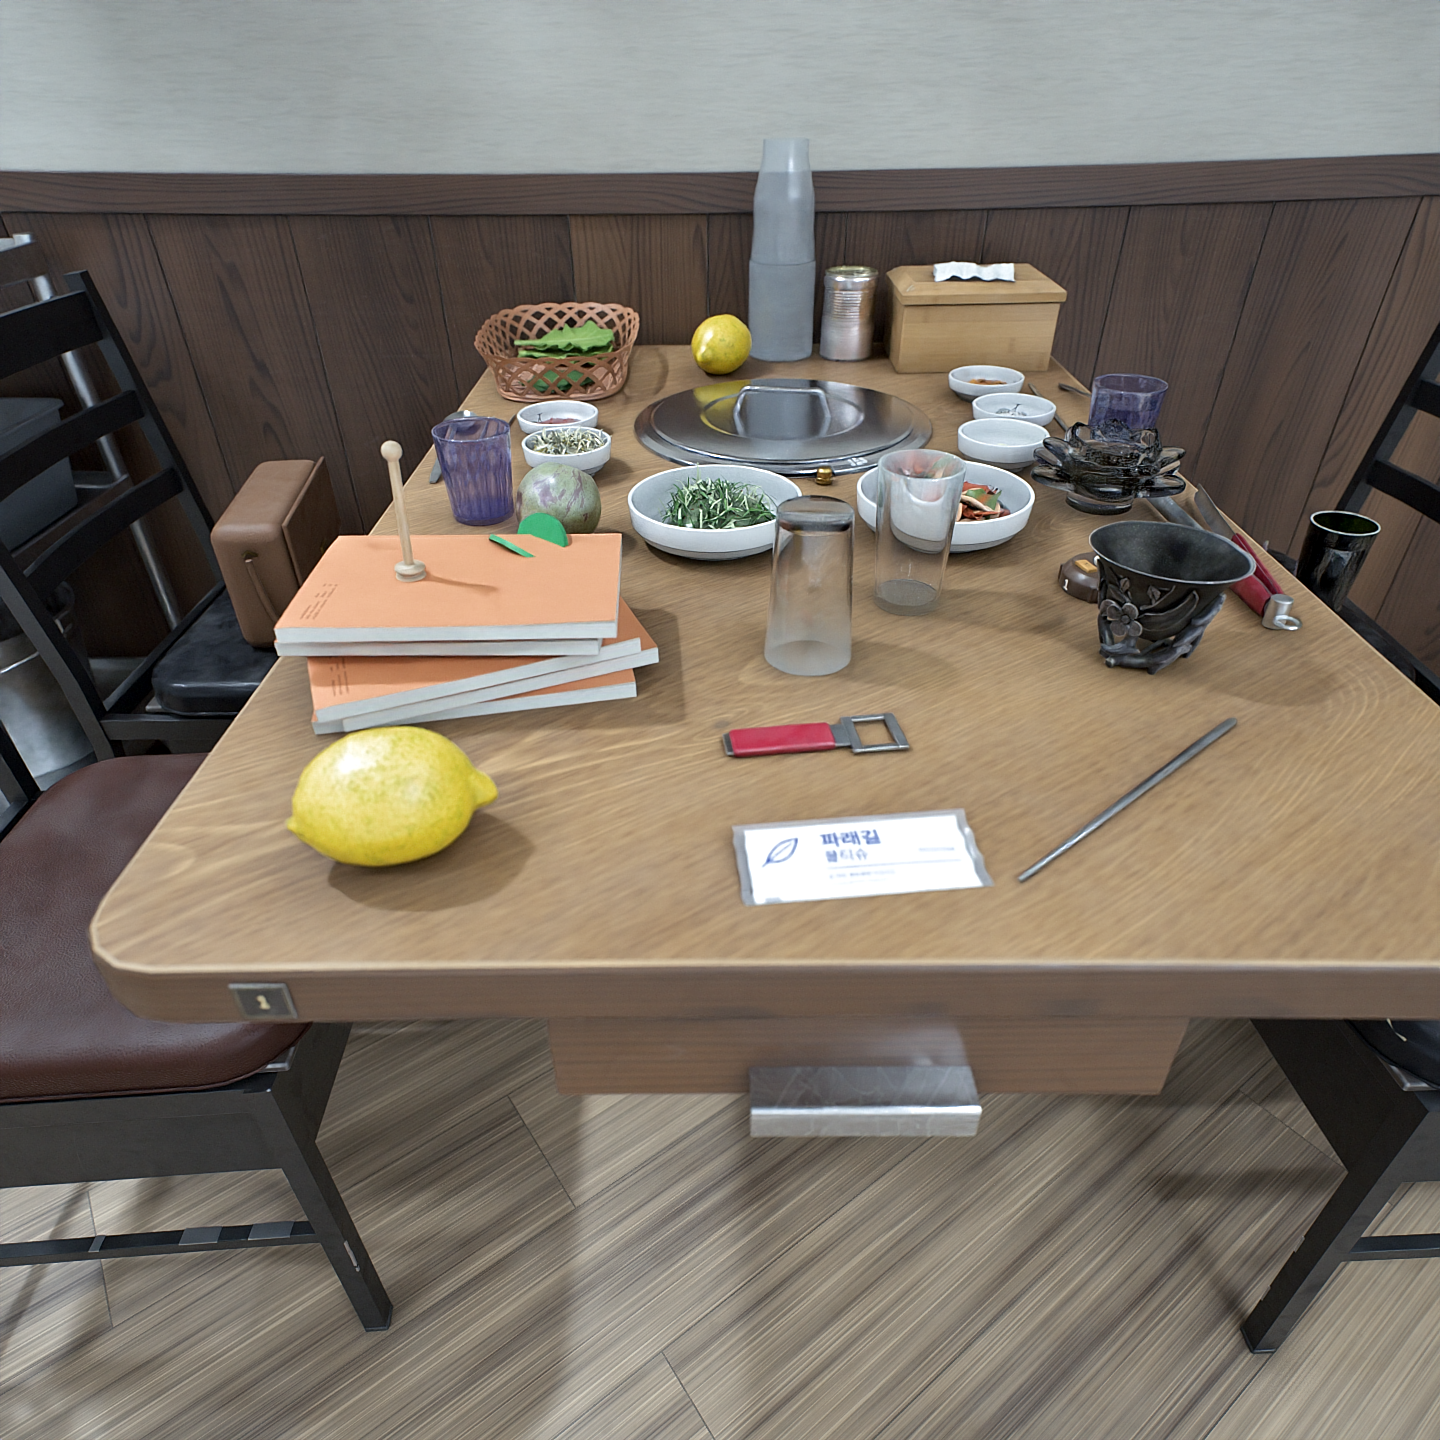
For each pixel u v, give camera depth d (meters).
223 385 1.504
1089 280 1.416
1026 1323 1.008
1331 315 1.446
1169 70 1.272
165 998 0.474
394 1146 1.174
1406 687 0.657
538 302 1.433
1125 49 1.259
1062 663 0.687
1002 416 1.068
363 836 0.483
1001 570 0.811
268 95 1.289
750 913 0.491
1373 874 0.511
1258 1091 1.226
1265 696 0.650
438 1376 0.974
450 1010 0.480
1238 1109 1.206
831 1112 0.503
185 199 1.355
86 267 1.411
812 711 0.641
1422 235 1.387
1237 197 1.352
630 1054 0.517
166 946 0.478
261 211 1.362
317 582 0.648
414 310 1.440
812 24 1.243
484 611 0.617
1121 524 0.689
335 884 0.512
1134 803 0.560
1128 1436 0.929
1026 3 1.232
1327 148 1.324
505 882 0.511
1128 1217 1.097
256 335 1.462
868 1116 0.504
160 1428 0.945
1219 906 0.493
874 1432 0.932
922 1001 0.476
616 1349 0.991
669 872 0.516
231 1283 1.050
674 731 0.623
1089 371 1.490
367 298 1.431
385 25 1.246
